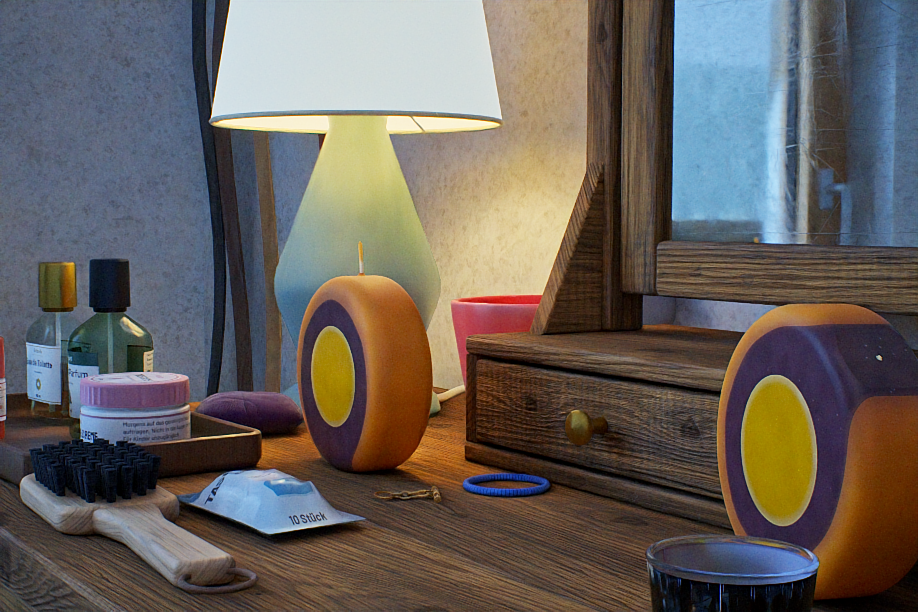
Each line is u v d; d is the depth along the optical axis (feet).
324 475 2.725
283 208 5.093
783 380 1.838
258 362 5.315
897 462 1.682
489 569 2.019
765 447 1.884
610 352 2.524
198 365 5.733
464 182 4.096
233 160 5.443
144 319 5.593
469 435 2.891
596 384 2.526
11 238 5.283
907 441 1.689
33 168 5.314
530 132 3.817
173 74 5.602
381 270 3.355
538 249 3.805
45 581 2.045
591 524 2.304
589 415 2.546
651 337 2.831
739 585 1.206
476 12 3.387
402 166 4.386
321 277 3.354
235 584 1.926
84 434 2.753
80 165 5.414
